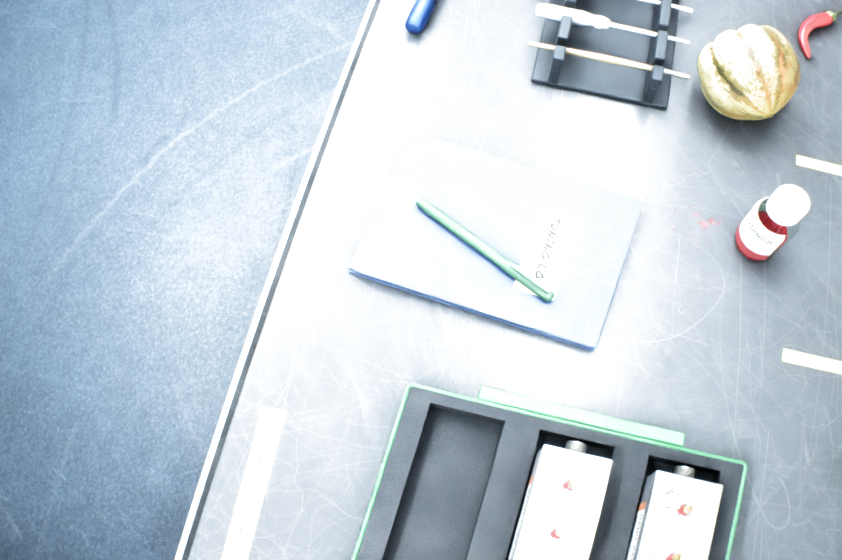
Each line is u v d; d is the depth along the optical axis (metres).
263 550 0.634
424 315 0.711
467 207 0.737
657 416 0.677
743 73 0.720
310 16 1.896
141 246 1.667
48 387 1.550
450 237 0.726
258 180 1.725
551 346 0.700
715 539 0.615
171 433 1.519
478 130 0.782
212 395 1.549
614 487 0.631
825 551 0.630
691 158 0.772
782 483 0.654
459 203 0.738
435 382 0.688
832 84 0.810
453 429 0.665
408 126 0.783
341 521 0.644
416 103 0.793
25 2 1.931
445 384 0.687
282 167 1.737
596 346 0.700
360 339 0.702
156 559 1.428
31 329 1.596
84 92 1.817
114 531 1.446
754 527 0.640
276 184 1.722
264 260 1.656
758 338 0.703
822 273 0.727
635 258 0.732
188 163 1.742
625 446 0.644
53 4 1.925
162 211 1.698
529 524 0.597
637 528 0.613
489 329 0.706
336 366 0.693
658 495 0.605
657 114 0.791
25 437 1.511
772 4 0.851
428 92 0.798
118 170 1.736
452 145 0.761
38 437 1.512
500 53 0.817
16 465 1.489
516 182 0.747
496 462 0.639
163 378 1.560
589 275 0.712
